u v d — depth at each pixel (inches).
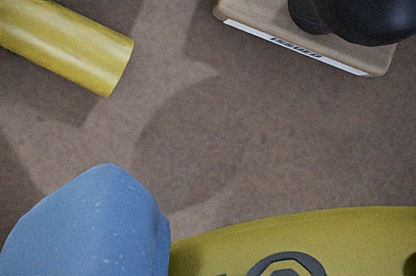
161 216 3.31
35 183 8.67
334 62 8.69
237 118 9.01
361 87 9.23
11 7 7.68
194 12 8.85
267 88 9.05
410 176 9.40
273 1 8.31
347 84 9.20
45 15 7.80
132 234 2.94
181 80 8.87
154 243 3.04
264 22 8.32
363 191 9.32
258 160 9.08
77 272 2.72
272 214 9.15
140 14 8.75
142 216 3.08
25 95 8.59
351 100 9.22
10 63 8.55
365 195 9.32
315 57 8.81
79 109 8.70
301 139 9.15
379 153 9.32
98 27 8.05
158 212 3.31
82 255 2.79
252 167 9.07
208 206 9.01
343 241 3.07
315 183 9.21
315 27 8.13
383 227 3.09
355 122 9.25
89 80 8.06
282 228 3.29
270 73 9.04
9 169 8.61
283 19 8.34
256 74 9.01
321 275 2.95
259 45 9.00
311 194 9.21
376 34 6.49
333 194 9.26
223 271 3.18
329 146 9.21
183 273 3.28
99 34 8.01
